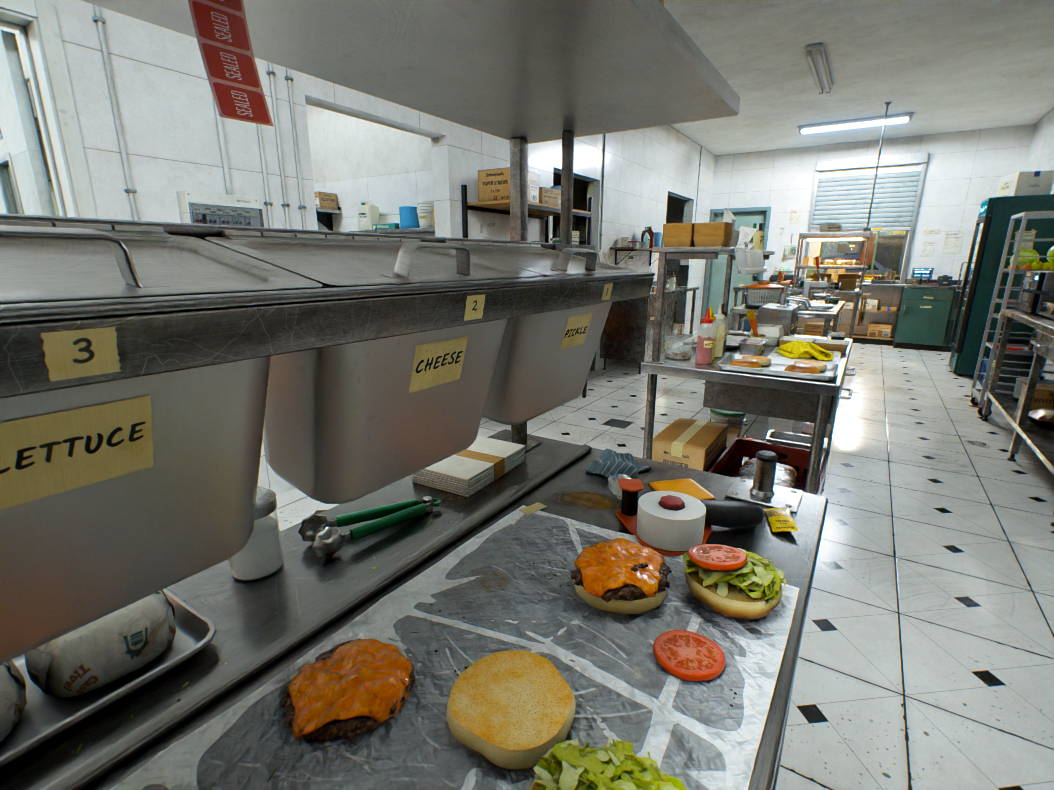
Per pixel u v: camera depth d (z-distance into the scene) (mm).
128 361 238
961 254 7530
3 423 231
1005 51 4472
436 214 3766
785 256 8687
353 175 5099
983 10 3740
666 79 671
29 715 474
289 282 318
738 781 413
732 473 2566
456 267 489
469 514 852
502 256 673
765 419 4267
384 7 481
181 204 2250
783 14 3809
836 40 4257
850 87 5414
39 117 1933
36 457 247
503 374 636
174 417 294
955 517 2648
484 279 458
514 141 995
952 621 1885
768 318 2652
